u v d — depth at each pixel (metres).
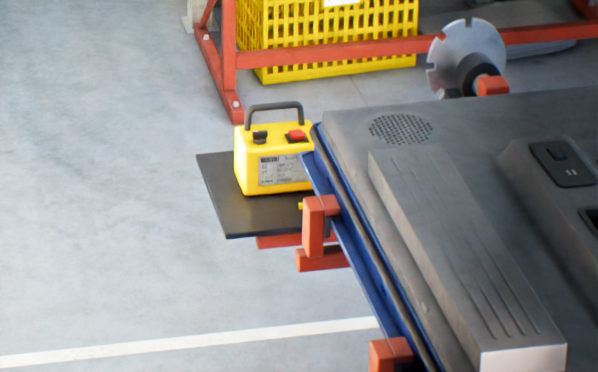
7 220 5.115
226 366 4.459
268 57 5.678
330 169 3.221
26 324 4.647
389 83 5.817
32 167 5.386
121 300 4.734
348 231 3.160
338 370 4.432
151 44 6.127
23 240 5.016
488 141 3.225
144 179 5.303
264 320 4.634
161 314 4.671
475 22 3.670
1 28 6.276
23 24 6.301
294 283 4.785
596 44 6.034
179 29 6.229
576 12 6.266
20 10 6.408
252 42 5.911
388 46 5.723
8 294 4.775
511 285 2.723
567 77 5.821
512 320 2.640
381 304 2.951
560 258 2.868
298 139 3.761
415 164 3.062
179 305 4.706
